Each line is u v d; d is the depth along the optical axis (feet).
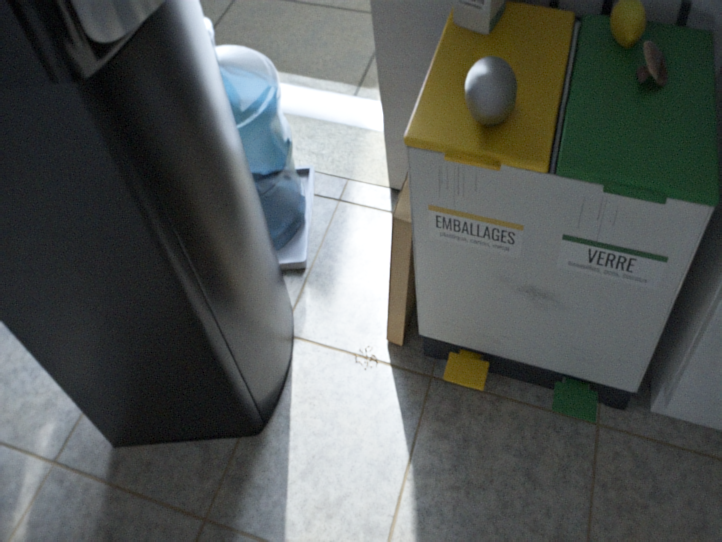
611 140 2.468
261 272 3.189
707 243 2.827
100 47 1.859
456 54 2.838
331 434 3.495
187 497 3.330
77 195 2.155
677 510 3.172
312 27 5.793
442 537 3.152
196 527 3.238
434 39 3.580
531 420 3.486
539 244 2.745
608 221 2.525
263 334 3.278
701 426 3.419
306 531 3.200
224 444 3.491
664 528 3.126
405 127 4.114
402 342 3.761
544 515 3.189
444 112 2.613
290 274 4.154
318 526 3.211
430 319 3.430
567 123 2.537
